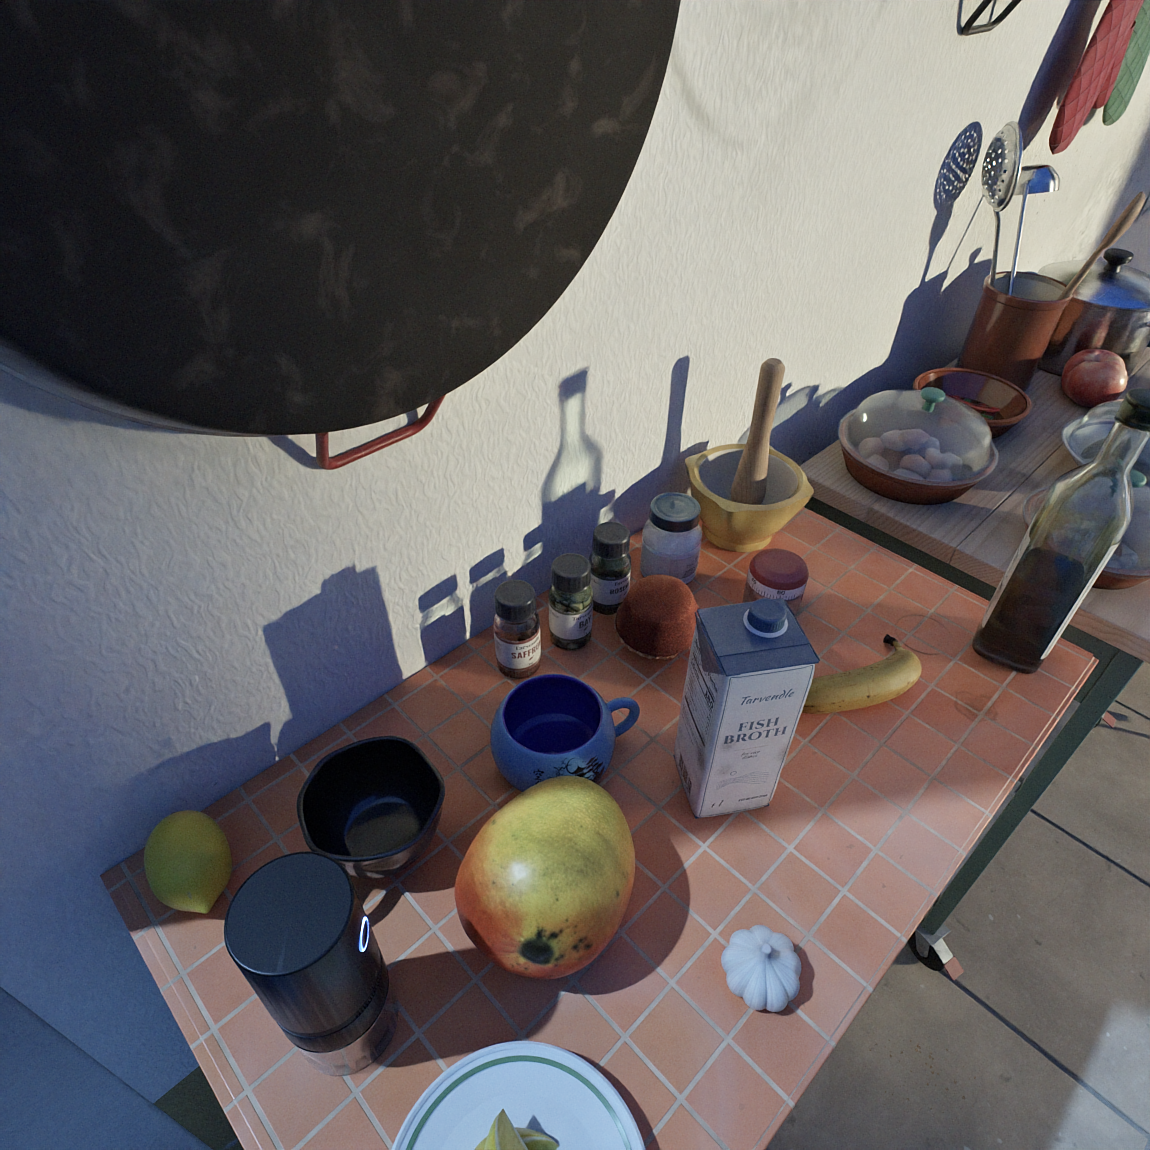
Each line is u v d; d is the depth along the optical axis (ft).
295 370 1.396
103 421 1.446
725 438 3.211
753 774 1.999
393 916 1.902
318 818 1.979
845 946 1.858
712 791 2.021
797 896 1.950
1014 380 3.928
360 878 1.901
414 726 2.337
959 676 2.508
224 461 1.660
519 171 1.510
